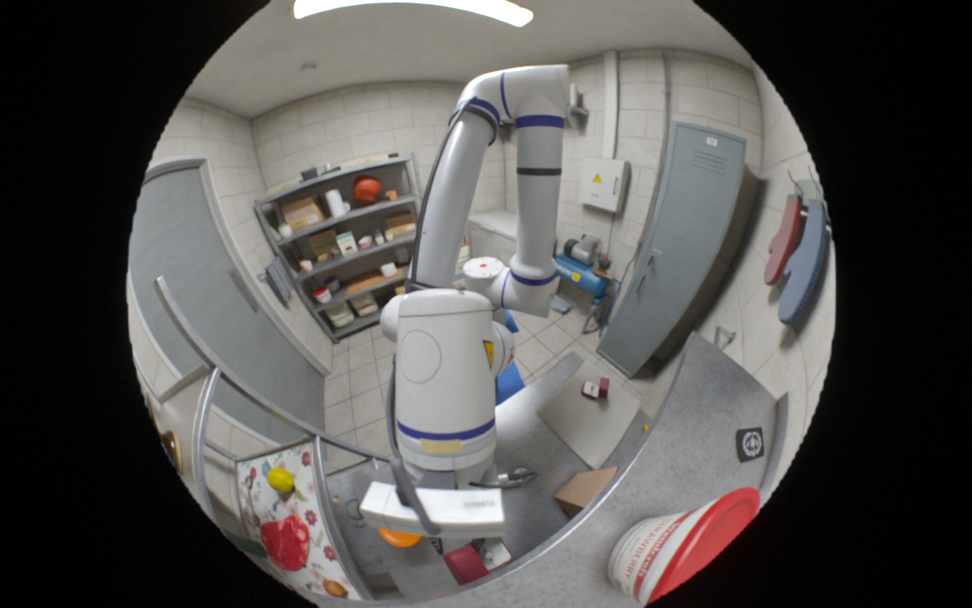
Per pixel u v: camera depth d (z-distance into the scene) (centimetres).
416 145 162.7
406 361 14.0
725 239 64.5
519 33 63.5
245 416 41.9
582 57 80.9
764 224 27.0
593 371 56.6
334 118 108.1
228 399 36.1
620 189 113.1
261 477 19.4
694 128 39.5
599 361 144.9
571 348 160.4
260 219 93.4
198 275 34.8
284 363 94.2
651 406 78.5
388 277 185.2
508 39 71.3
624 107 84.8
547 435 42.9
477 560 8.6
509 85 27.4
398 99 127.6
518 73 25.5
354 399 128.2
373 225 181.9
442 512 6.8
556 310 200.1
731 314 43.7
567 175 158.3
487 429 13.7
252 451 31.5
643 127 82.5
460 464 11.3
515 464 37.7
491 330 17.6
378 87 111.5
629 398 46.2
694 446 9.8
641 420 39.8
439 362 13.4
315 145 111.6
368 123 127.4
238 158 57.3
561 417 46.3
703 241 58.5
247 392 21.1
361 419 114.9
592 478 24.4
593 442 38.6
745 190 41.4
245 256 72.8
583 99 106.0
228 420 27.9
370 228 181.5
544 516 25.9
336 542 14.3
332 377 143.7
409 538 17.9
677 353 99.8
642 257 93.2
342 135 120.8
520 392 54.6
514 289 62.0
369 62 74.5
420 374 13.2
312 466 29.5
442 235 30.2
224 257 56.9
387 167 160.0
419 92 132.4
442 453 11.3
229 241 59.0
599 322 181.1
